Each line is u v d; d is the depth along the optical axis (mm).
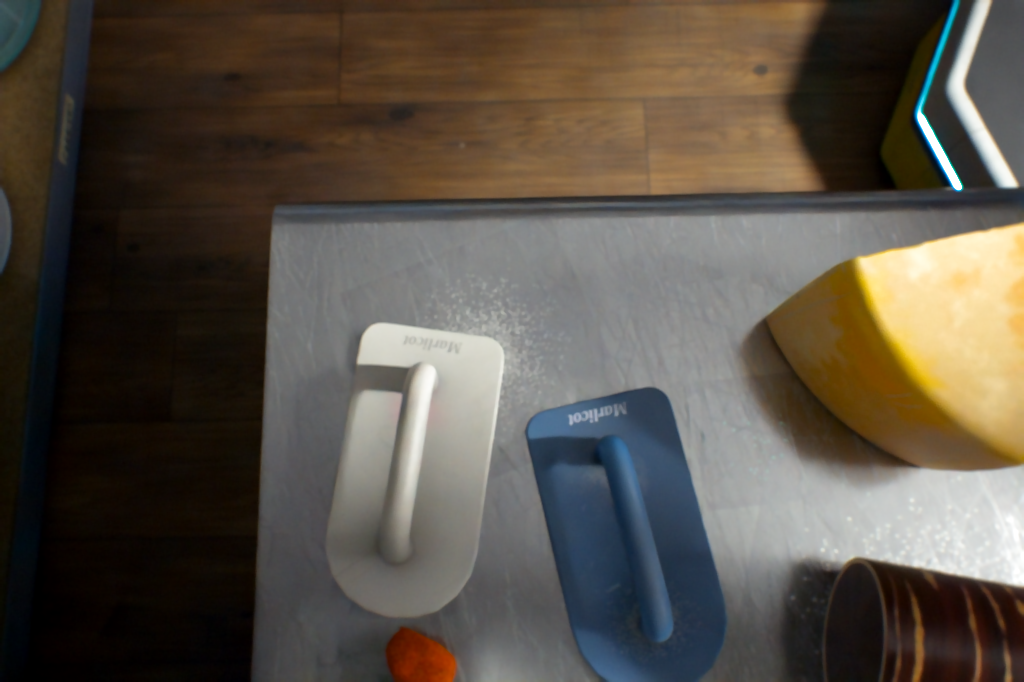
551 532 459
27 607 1255
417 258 499
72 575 1326
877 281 388
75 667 1296
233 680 1290
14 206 1335
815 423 476
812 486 468
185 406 1382
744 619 453
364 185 1463
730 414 477
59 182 1369
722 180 1458
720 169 1462
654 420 472
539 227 503
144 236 1447
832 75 1499
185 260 1437
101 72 1516
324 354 487
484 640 452
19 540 1239
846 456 471
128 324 1414
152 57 1521
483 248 500
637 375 483
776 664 448
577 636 447
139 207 1459
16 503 1239
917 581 397
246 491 1351
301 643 453
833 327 413
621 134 1479
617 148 1473
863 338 393
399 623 455
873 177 1456
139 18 1539
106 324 1414
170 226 1451
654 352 485
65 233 1382
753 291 493
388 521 425
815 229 501
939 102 1235
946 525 463
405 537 427
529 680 448
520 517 466
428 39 1523
